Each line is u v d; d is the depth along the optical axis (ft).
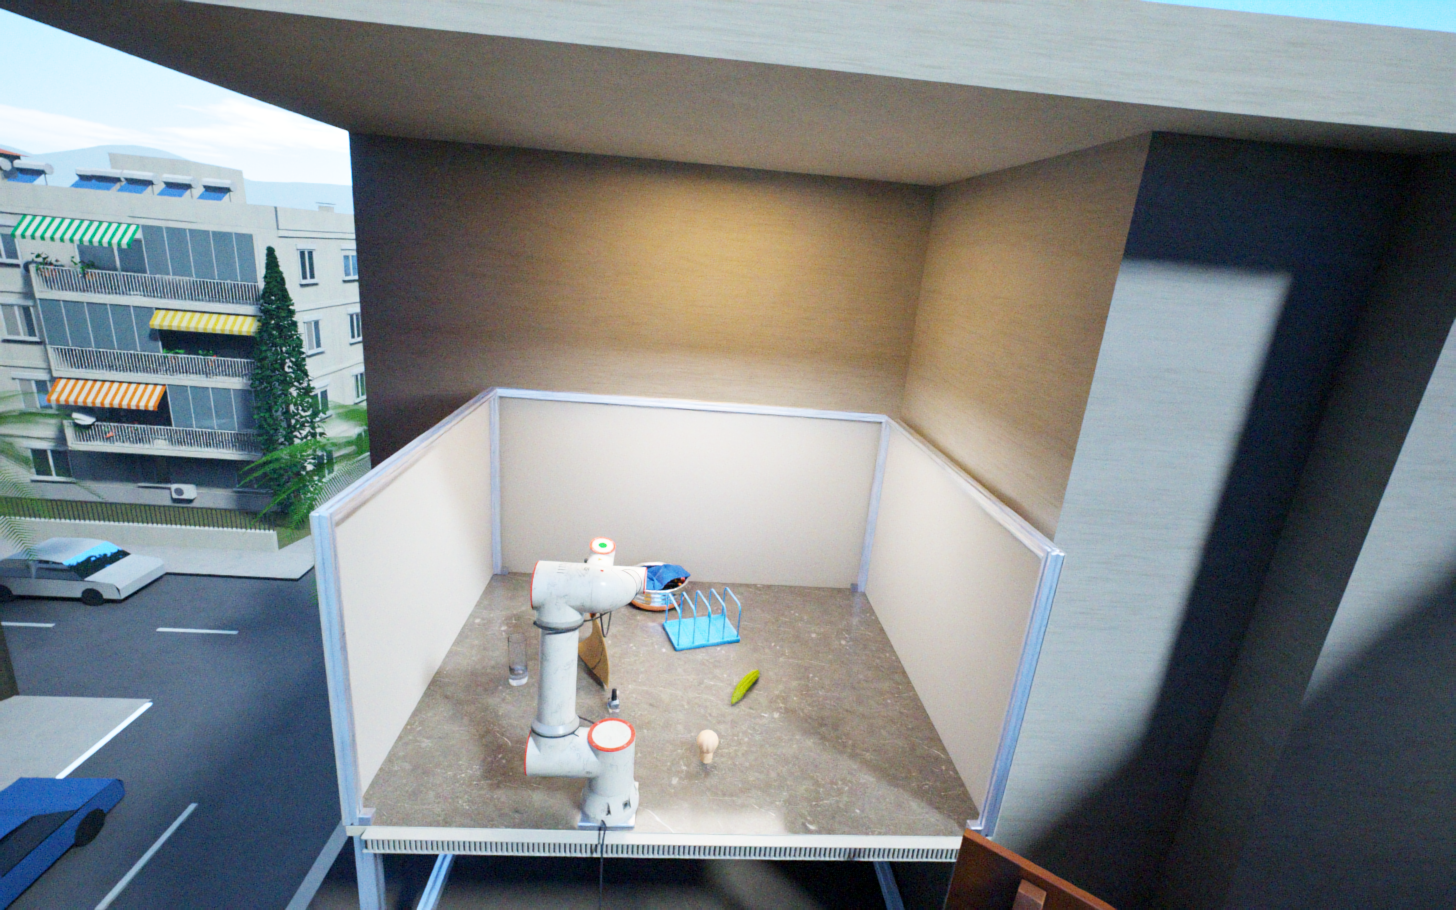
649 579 8.657
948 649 6.577
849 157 6.883
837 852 5.309
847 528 9.277
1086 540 5.438
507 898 7.650
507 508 8.904
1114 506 5.361
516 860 8.129
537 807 5.398
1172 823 6.374
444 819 5.208
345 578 4.852
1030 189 6.169
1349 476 4.989
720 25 3.689
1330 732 5.350
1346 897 5.890
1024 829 6.306
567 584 4.991
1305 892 5.851
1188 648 5.797
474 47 3.927
